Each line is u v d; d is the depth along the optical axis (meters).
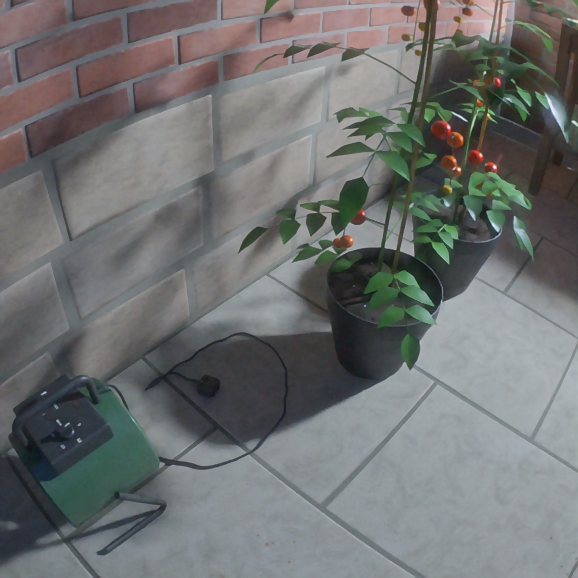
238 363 1.236
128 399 1.140
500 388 1.176
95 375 1.136
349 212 0.674
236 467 1.018
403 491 0.974
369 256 1.218
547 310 1.396
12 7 0.548
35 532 0.847
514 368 1.224
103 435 0.743
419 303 1.102
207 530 0.902
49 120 0.734
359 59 1.302
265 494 0.971
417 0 1.348
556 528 0.858
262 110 1.131
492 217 0.837
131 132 0.886
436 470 1.010
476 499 0.946
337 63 1.242
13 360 0.915
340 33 1.178
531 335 1.315
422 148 1.913
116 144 0.874
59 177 0.812
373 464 1.028
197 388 1.148
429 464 1.023
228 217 1.241
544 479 0.964
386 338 1.030
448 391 1.176
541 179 1.866
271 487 0.984
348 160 1.529
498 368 1.226
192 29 0.854
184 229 1.143
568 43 1.412
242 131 1.120
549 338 1.305
